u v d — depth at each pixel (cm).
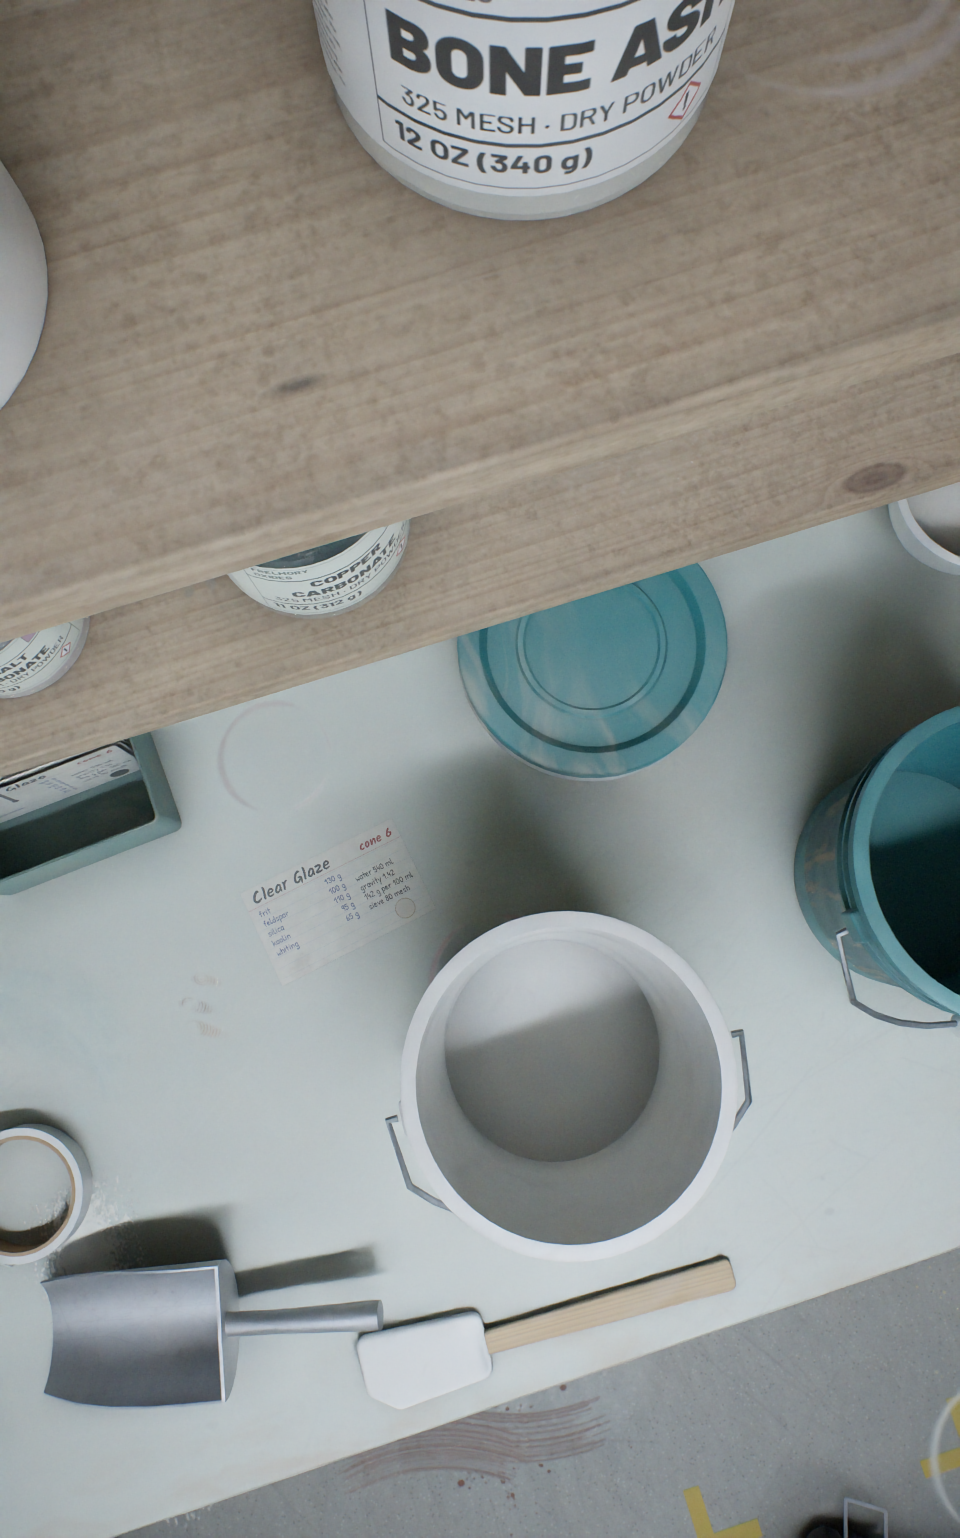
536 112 21.4
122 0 26.0
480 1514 157.6
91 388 24.5
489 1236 60.8
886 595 85.8
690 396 24.4
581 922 63.5
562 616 82.9
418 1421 76.5
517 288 24.8
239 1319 73.8
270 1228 78.5
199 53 25.8
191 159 25.4
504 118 21.6
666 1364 160.8
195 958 81.5
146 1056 80.4
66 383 24.5
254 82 25.7
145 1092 80.0
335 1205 78.8
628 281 24.9
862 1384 160.3
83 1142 79.5
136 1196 78.9
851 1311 161.8
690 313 24.7
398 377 24.5
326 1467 158.7
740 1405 159.9
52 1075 80.2
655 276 24.9
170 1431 76.4
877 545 86.5
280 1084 80.1
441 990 62.9
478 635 81.9
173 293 24.8
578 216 25.1
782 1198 78.8
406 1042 62.5
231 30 25.9
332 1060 80.4
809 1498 157.9
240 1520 157.6
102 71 25.7
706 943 81.6
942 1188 78.9
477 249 25.0
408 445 24.2
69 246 25.0
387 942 81.7
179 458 24.2
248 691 50.1
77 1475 76.0
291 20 25.9
